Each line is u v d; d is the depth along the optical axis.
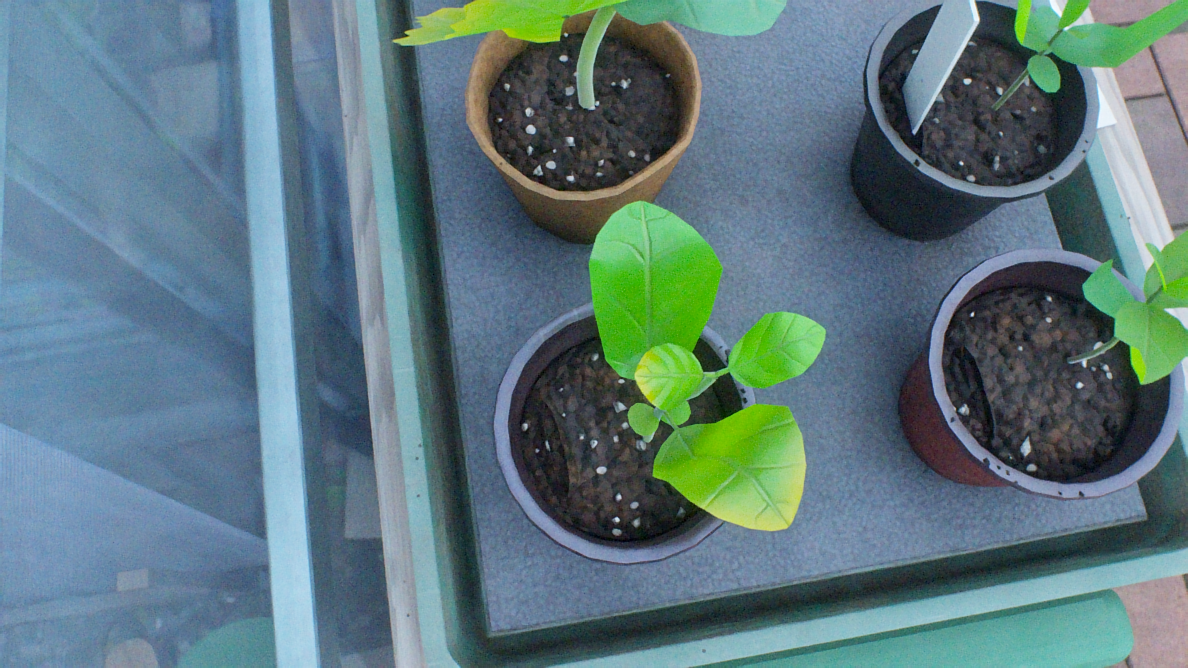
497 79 0.306
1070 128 0.296
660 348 0.207
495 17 0.185
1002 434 0.270
